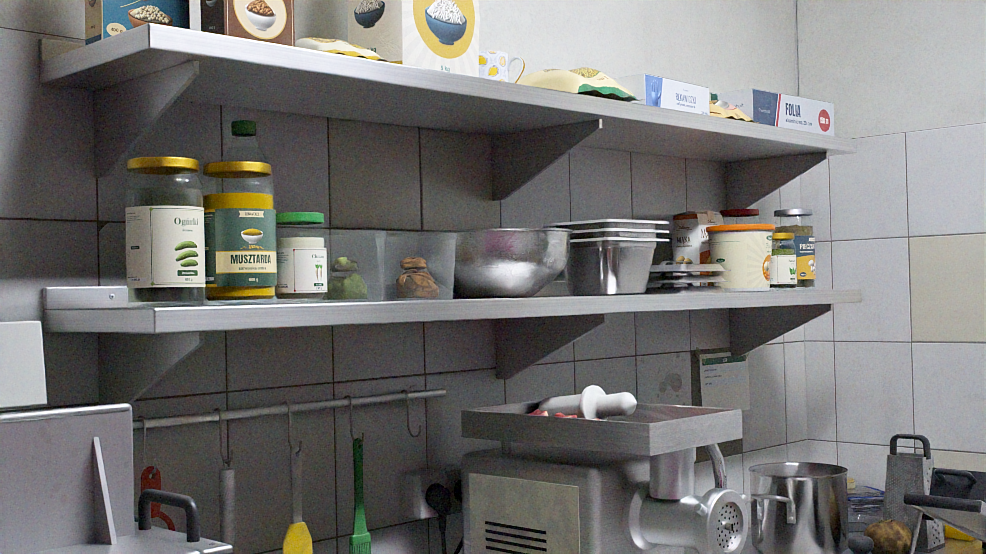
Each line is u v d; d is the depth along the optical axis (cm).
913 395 274.9
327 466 186.4
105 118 157.0
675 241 245.3
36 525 105.3
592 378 234.4
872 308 281.8
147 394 164.2
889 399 279.0
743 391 273.3
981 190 263.3
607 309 192.2
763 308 263.7
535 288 188.8
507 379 216.7
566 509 172.5
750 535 261.3
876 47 281.1
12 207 151.3
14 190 151.5
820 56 291.5
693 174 261.7
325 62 151.9
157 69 146.2
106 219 160.6
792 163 258.3
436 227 204.9
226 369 173.7
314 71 150.6
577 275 206.6
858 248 284.3
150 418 160.2
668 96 211.1
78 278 157.4
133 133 151.6
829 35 289.8
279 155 181.4
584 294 206.6
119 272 161.7
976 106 264.3
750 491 247.7
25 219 152.6
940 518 226.0
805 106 250.3
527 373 220.7
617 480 172.8
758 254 230.3
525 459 180.2
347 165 191.0
